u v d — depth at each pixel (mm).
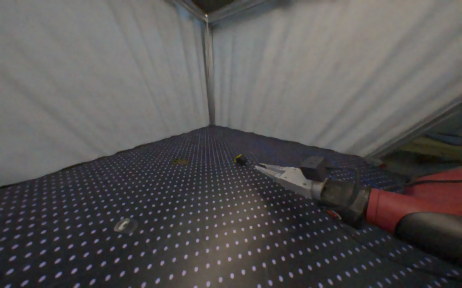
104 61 409
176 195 346
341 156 623
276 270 204
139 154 564
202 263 209
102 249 222
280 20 495
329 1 400
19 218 269
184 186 380
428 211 128
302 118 677
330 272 204
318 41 472
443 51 350
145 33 469
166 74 595
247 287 185
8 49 281
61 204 305
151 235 247
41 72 327
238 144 724
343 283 192
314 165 201
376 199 158
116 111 507
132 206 307
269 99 713
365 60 437
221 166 495
